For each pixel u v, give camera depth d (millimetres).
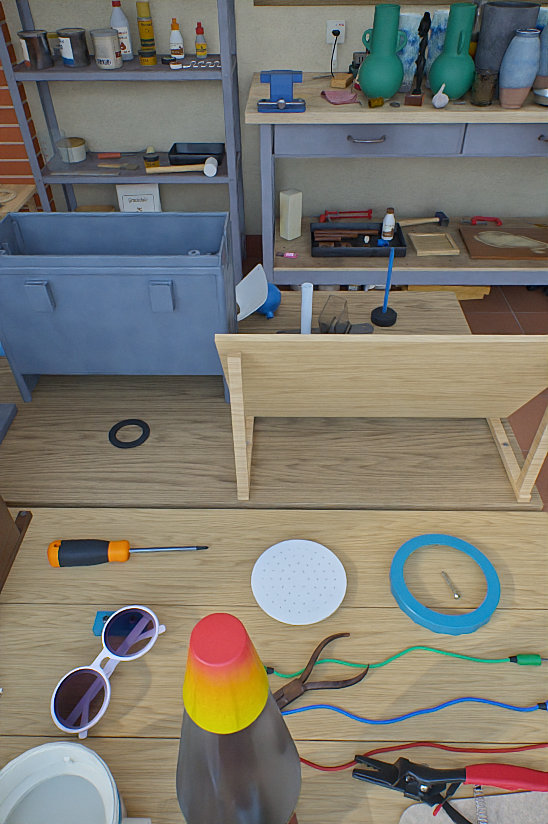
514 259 2553
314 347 668
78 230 956
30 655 664
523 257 2544
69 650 668
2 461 894
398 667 650
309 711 615
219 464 885
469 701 622
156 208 2815
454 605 706
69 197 2910
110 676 645
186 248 974
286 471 874
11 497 840
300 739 596
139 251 979
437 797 550
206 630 295
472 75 2088
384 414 930
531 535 783
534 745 586
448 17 2024
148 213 932
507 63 1979
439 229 2794
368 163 2786
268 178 2260
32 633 683
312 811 548
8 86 2286
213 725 308
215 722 306
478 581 731
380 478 862
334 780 567
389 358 699
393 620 692
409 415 935
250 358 703
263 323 1179
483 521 801
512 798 552
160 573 743
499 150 2176
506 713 612
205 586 728
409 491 842
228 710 301
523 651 663
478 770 554
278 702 608
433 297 1250
